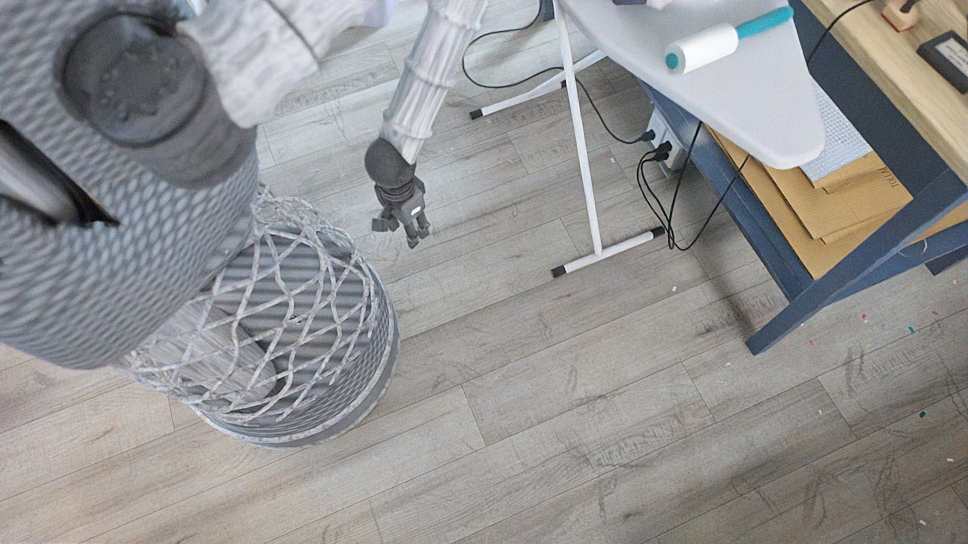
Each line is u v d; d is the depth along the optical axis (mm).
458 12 860
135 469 1590
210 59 604
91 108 608
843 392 1632
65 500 1562
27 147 827
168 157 612
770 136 892
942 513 1504
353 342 1399
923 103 910
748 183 1544
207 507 1548
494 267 1807
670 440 1591
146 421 1641
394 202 1089
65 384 1689
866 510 1511
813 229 1464
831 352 1678
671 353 1687
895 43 959
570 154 1967
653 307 1744
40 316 706
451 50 893
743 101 920
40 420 1649
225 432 1473
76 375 1699
